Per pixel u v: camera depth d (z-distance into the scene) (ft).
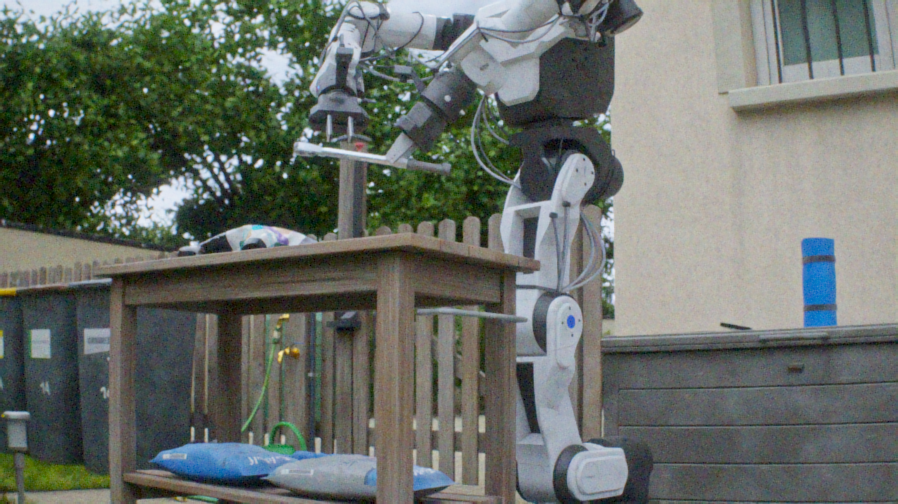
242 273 5.832
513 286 6.082
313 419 13.700
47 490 11.457
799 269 10.301
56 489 11.655
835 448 7.940
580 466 6.834
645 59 11.653
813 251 8.820
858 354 7.927
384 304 5.144
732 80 10.955
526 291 6.948
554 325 6.779
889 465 7.631
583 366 11.749
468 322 12.689
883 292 9.714
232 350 7.368
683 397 8.832
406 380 5.107
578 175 7.139
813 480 8.016
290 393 13.831
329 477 5.477
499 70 6.201
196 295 6.062
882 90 9.770
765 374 8.404
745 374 8.514
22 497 8.242
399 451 5.010
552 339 6.752
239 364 7.418
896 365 7.713
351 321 13.523
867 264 9.852
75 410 14.431
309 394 13.778
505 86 7.241
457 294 5.612
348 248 5.229
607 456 7.081
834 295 8.770
